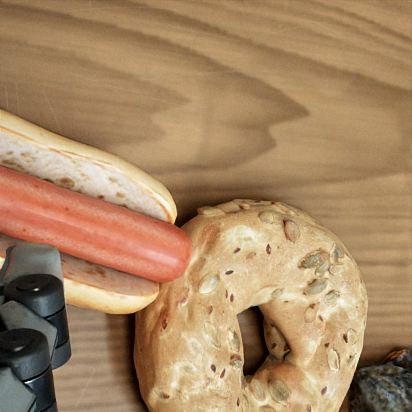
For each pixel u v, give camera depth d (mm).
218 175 361
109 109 339
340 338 354
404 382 376
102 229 294
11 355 191
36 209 286
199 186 357
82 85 334
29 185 287
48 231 289
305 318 349
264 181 372
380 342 399
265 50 374
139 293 303
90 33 336
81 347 330
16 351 192
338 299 352
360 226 395
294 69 381
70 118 331
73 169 302
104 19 339
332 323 354
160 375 319
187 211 354
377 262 399
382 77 404
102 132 337
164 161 349
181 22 355
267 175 372
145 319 324
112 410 335
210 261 326
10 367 191
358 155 396
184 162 354
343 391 356
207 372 321
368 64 400
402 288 406
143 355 324
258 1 373
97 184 307
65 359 224
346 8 395
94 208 295
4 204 282
